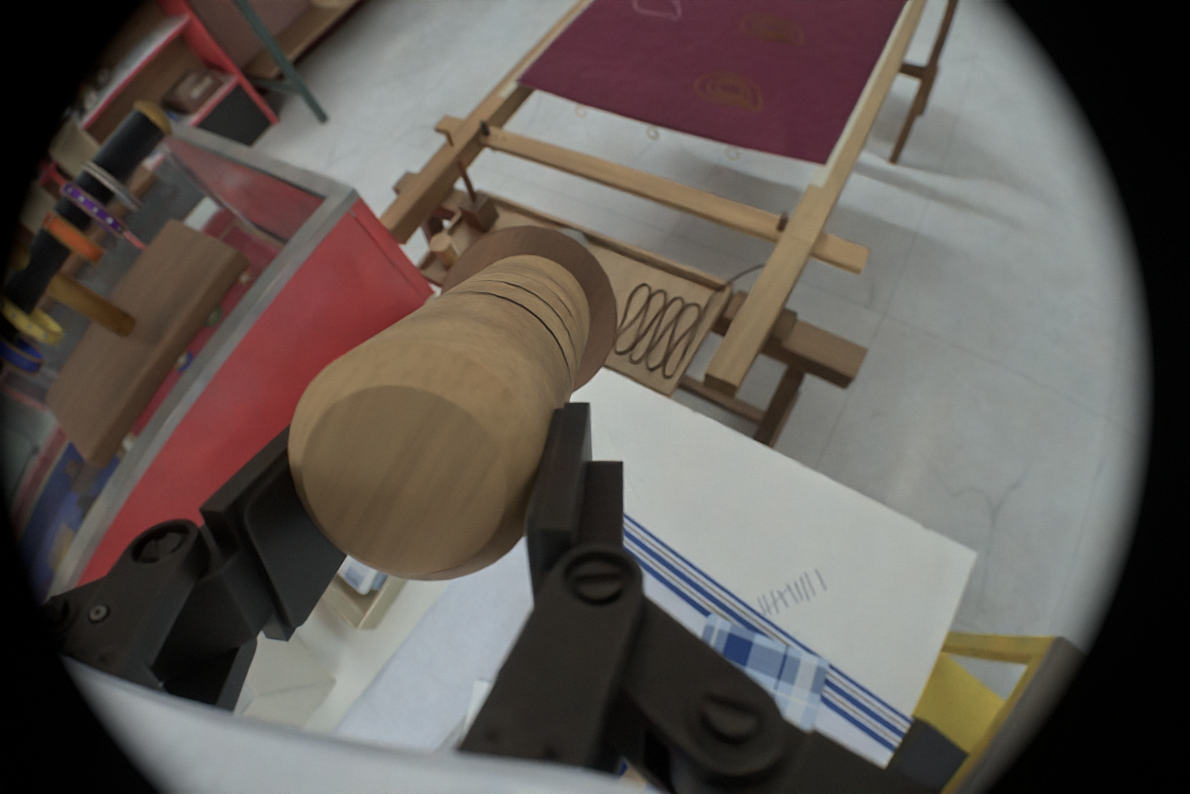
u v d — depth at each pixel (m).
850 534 0.392
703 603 0.394
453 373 0.081
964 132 1.401
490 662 0.407
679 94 0.836
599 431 0.467
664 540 0.419
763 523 0.409
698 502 0.426
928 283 1.239
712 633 0.377
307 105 1.937
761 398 1.212
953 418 1.101
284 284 0.427
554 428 0.095
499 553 0.091
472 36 2.060
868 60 0.781
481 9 2.142
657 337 0.696
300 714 0.394
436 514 0.084
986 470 1.043
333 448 0.081
